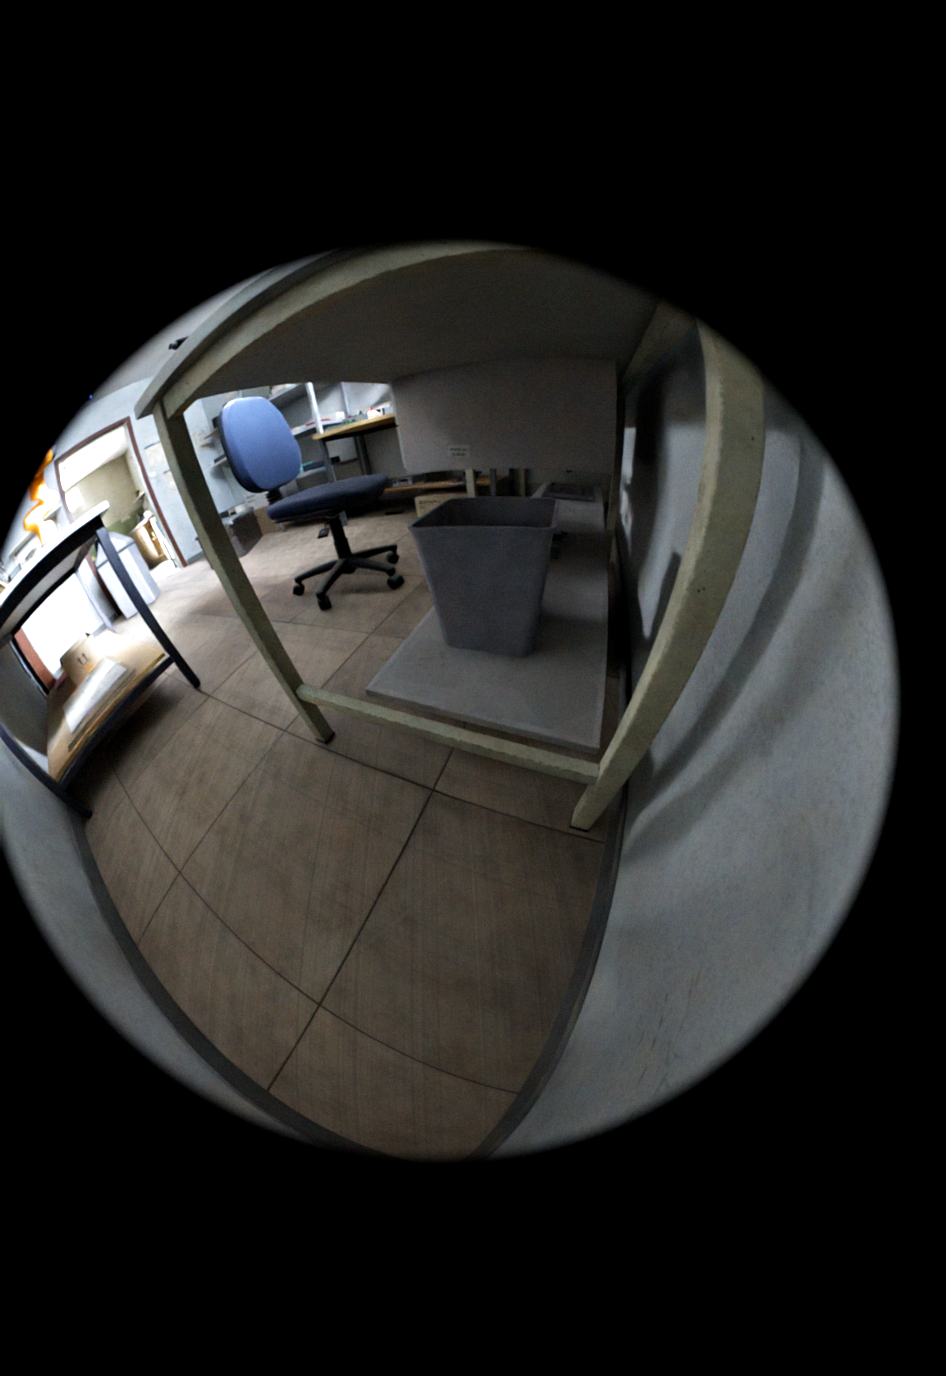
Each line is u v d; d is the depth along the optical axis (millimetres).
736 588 211
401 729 512
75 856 430
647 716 271
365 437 2149
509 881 466
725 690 222
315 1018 325
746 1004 58
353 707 540
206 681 1009
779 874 94
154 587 2195
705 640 192
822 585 89
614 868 389
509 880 467
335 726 761
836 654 81
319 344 245
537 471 1907
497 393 520
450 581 468
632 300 97
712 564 154
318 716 677
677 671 223
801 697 114
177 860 529
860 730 57
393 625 1053
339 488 928
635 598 735
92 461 2158
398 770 649
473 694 498
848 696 69
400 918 444
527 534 365
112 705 709
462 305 188
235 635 1226
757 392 54
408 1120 188
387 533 1907
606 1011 207
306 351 257
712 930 132
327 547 1915
